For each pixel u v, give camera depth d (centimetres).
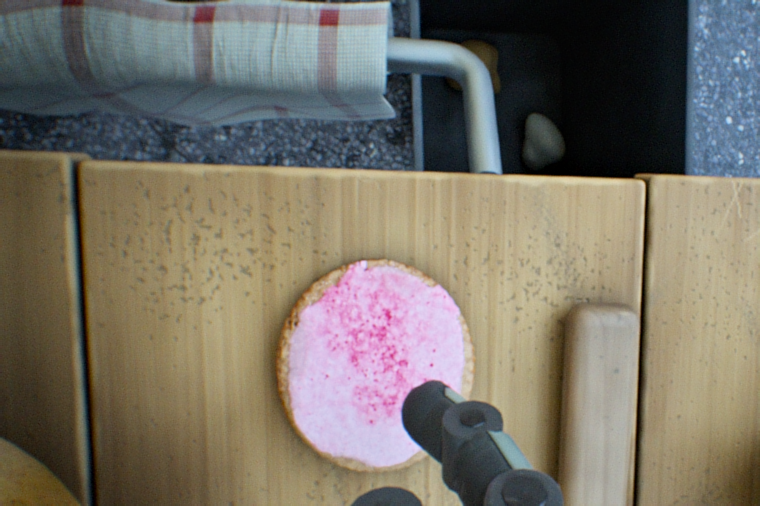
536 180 26.0
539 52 98.8
